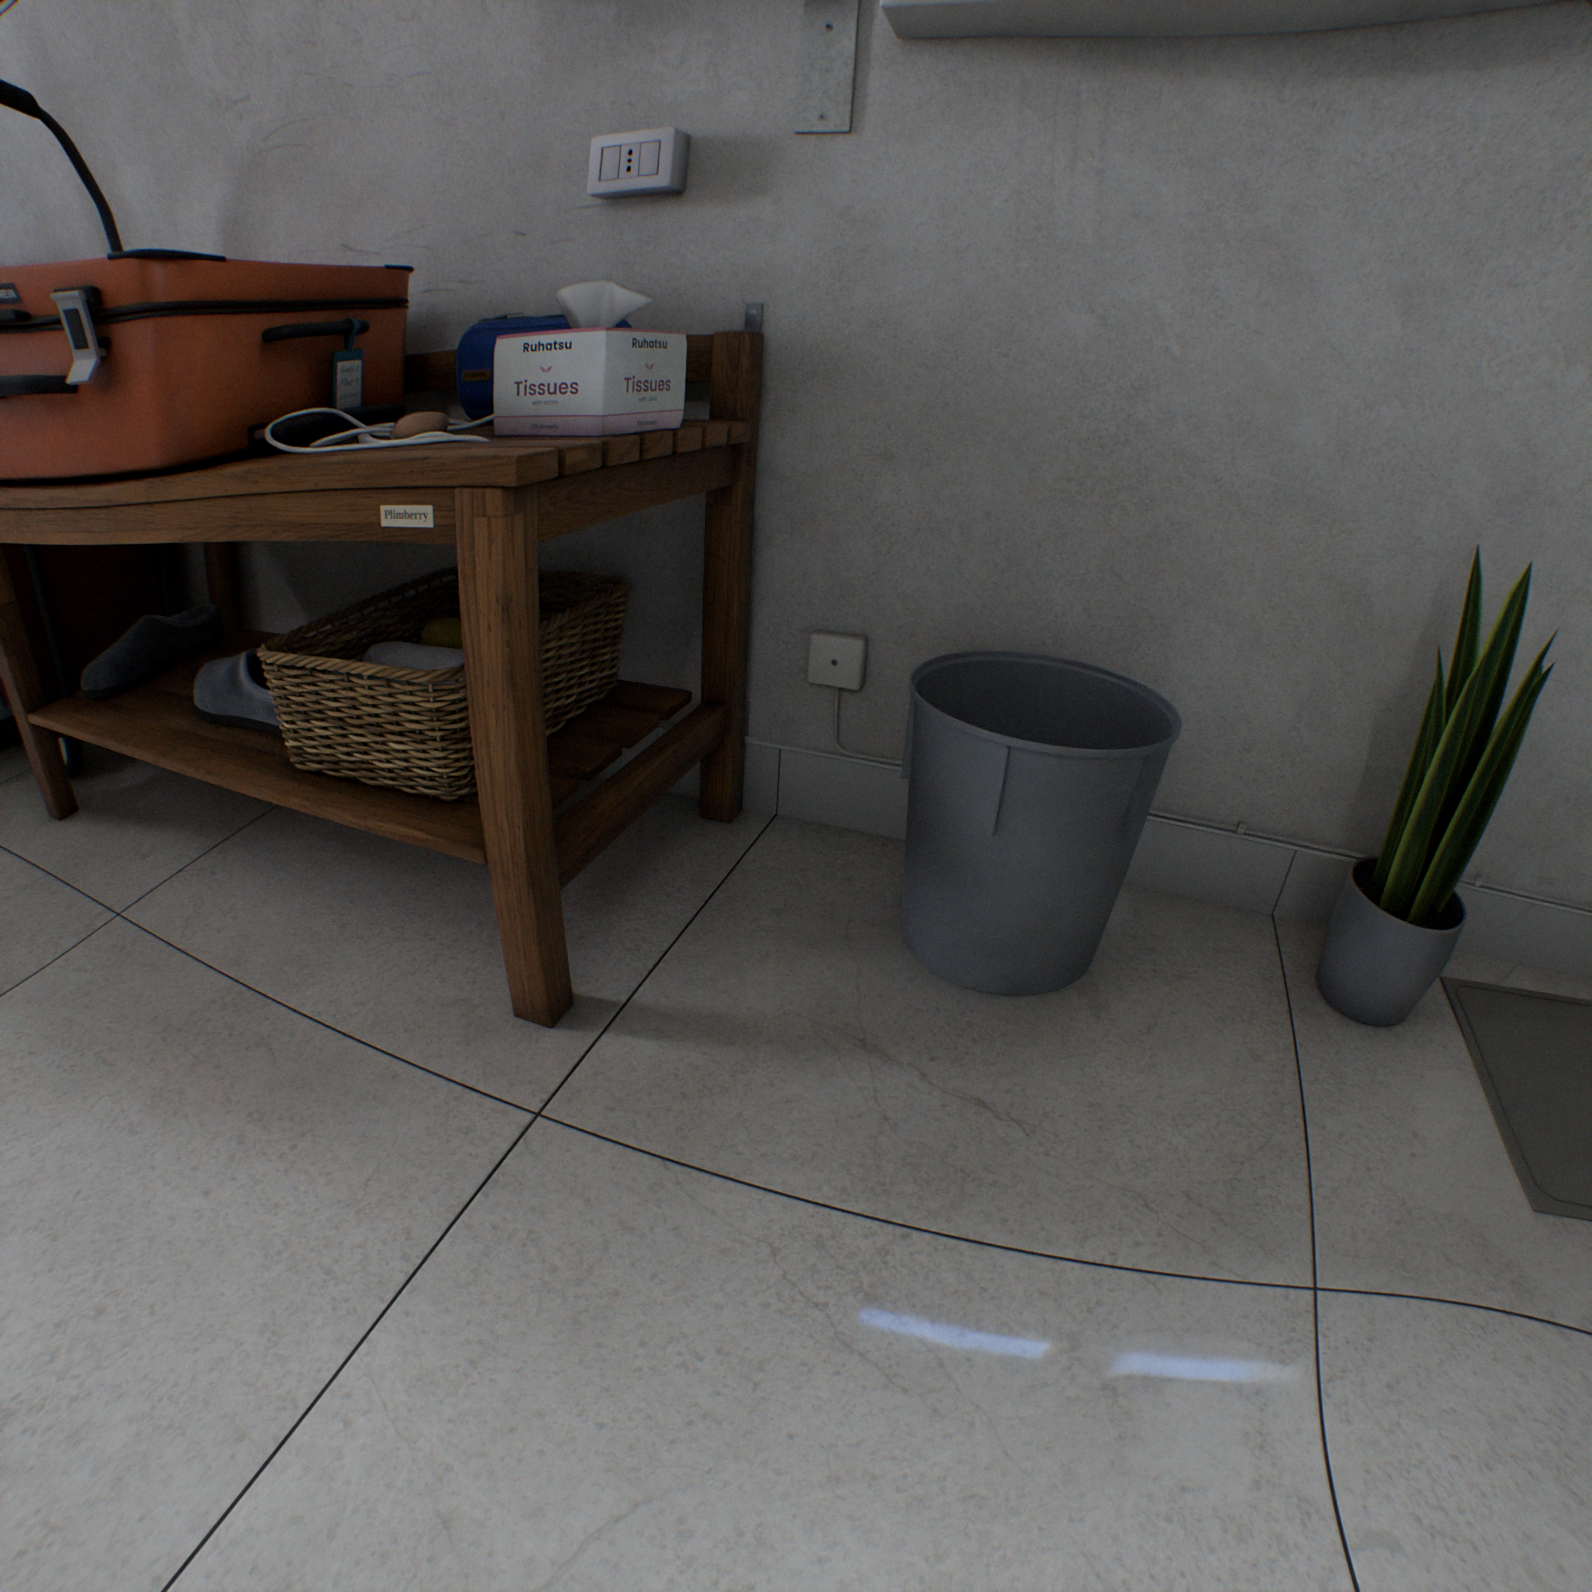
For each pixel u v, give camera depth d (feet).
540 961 2.277
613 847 3.293
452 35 2.396
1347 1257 1.708
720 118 2.355
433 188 2.725
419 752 2.272
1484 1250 1.660
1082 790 2.248
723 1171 2.010
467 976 2.569
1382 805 2.815
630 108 2.399
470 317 2.986
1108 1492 1.241
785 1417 1.424
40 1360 1.255
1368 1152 2.024
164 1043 2.093
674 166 2.402
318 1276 1.555
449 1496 1.167
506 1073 2.231
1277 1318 1.579
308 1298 1.495
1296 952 2.900
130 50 2.774
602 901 2.979
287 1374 1.317
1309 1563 1.110
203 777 2.471
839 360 2.723
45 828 3.043
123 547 3.553
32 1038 1.981
